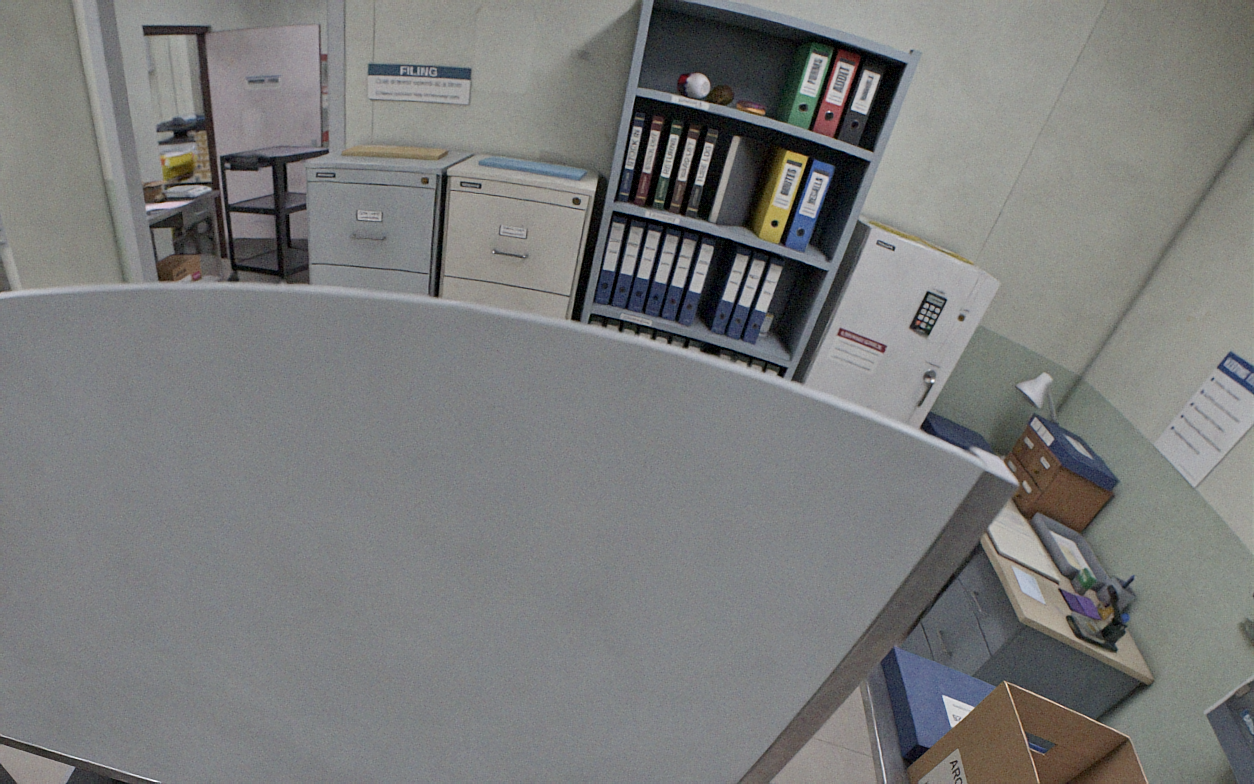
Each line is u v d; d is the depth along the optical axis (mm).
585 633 454
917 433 253
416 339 307
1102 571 1512
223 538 477
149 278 2656
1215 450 1034
